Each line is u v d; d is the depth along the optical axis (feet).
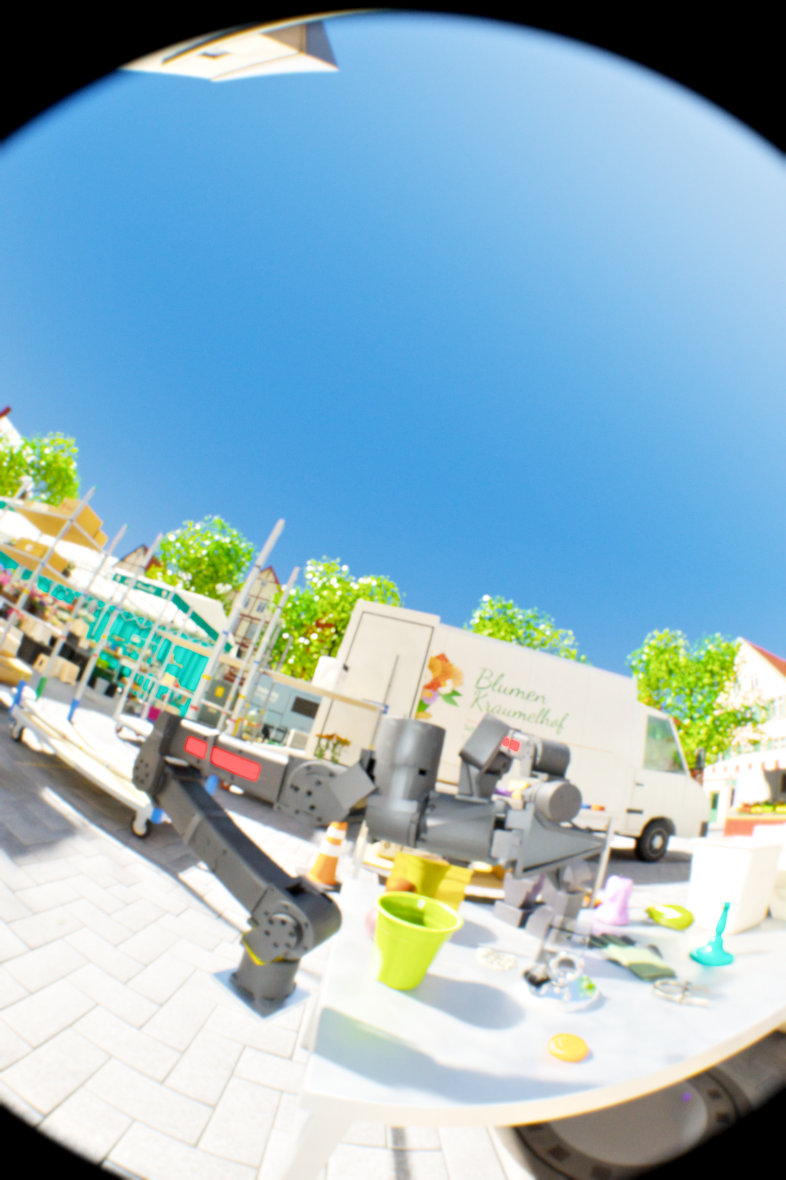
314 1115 0.299
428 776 0.891
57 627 14.526
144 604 27.145
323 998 0.750
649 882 7.567
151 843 4.012
